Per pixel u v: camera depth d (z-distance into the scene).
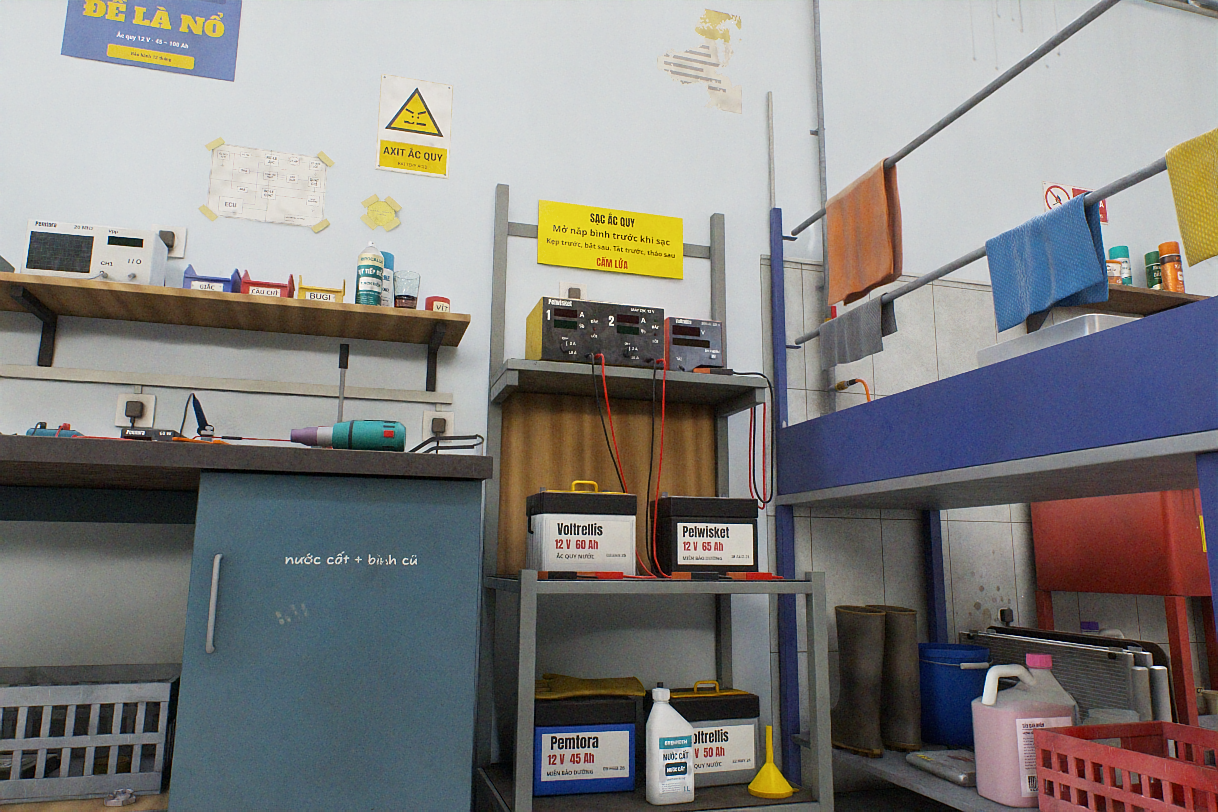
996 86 1.867
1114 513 2.502
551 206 2.544
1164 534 2.346
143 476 1.729
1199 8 3.499
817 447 2.363
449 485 1.671
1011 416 1.670
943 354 2.872
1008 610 2.741
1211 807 1.350
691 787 1.876
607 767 1.945
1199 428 1.296
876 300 2.236
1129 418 1.415
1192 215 1.391
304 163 2.363
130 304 2.024
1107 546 2.518
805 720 2.499
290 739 1.513
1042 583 2.744
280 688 1.522
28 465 1.542
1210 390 1.283
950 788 1.849
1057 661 2.290
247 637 1.521
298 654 1.540
